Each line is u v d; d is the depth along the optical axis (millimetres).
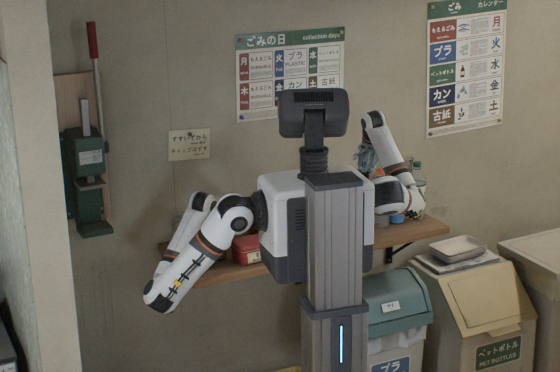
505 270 3526
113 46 2888
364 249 2527
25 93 2123
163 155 3065
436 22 3382
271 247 2483
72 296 2317
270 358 3490
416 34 3361
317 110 2447
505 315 3422
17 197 2238
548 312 3470
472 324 3361
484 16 3467
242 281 3339
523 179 3786
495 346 3421
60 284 2294
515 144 3714
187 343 3313
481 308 3407
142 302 3187
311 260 2413
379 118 3034
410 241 3171
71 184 2928
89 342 3143
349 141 3367
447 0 3375
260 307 3405
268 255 2527
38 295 2277
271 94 3173
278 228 2434
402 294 3289
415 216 2827
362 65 3299
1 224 2610
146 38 2926
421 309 3297
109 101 2933
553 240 3667
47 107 2154
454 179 3630
